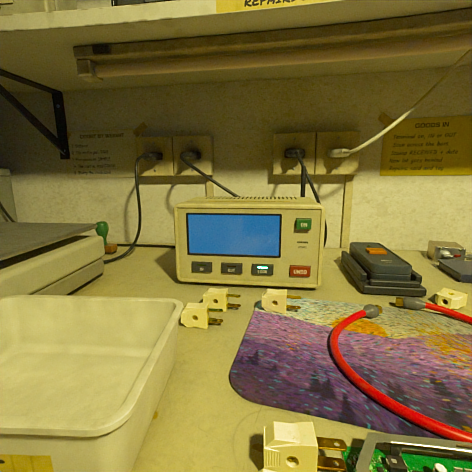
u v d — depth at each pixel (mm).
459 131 559
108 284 446
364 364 252
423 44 369
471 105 550
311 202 405
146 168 646
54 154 706
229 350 280
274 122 611
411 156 581
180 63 420
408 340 287
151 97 641
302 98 593
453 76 545
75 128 684
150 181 682
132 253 611
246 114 617
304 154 575
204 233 416
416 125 568
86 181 708
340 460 167
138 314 267
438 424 187
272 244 404
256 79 591
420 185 591
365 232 628
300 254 400
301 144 584
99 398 218
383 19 360
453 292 367
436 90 553
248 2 334
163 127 651
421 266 508
